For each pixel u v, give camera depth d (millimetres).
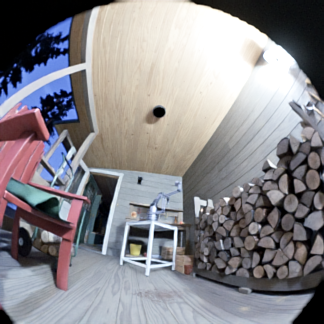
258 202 576
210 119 1632
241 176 1168
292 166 304
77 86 1024
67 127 1702
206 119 1647
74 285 456
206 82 1043
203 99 1315
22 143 139
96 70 871
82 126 1759
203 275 944
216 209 1026
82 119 1618
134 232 2458
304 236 167
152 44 600
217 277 745
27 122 133
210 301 433
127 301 456
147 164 2913
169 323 267
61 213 1889
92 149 2362
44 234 583
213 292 565
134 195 2868
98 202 4076
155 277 1044
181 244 2512
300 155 236
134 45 604
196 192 2354
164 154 2563
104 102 1395
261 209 522
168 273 1250
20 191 189
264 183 534
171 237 2554
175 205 2951
